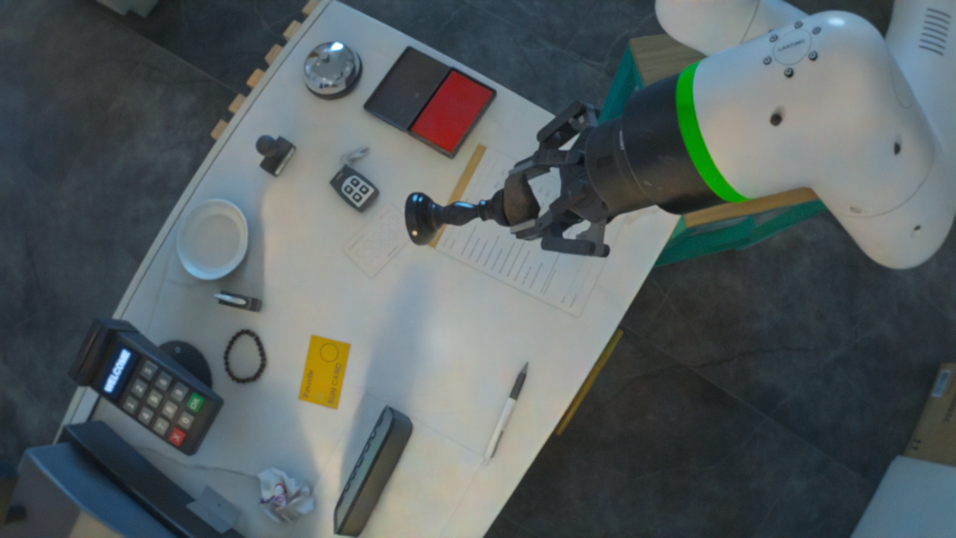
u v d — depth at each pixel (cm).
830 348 167.8
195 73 178.9
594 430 166.1
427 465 77.6
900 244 39.5
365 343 79.4
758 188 38.8
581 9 179.8
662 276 170.6
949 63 37.7
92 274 172.0
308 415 78.4
